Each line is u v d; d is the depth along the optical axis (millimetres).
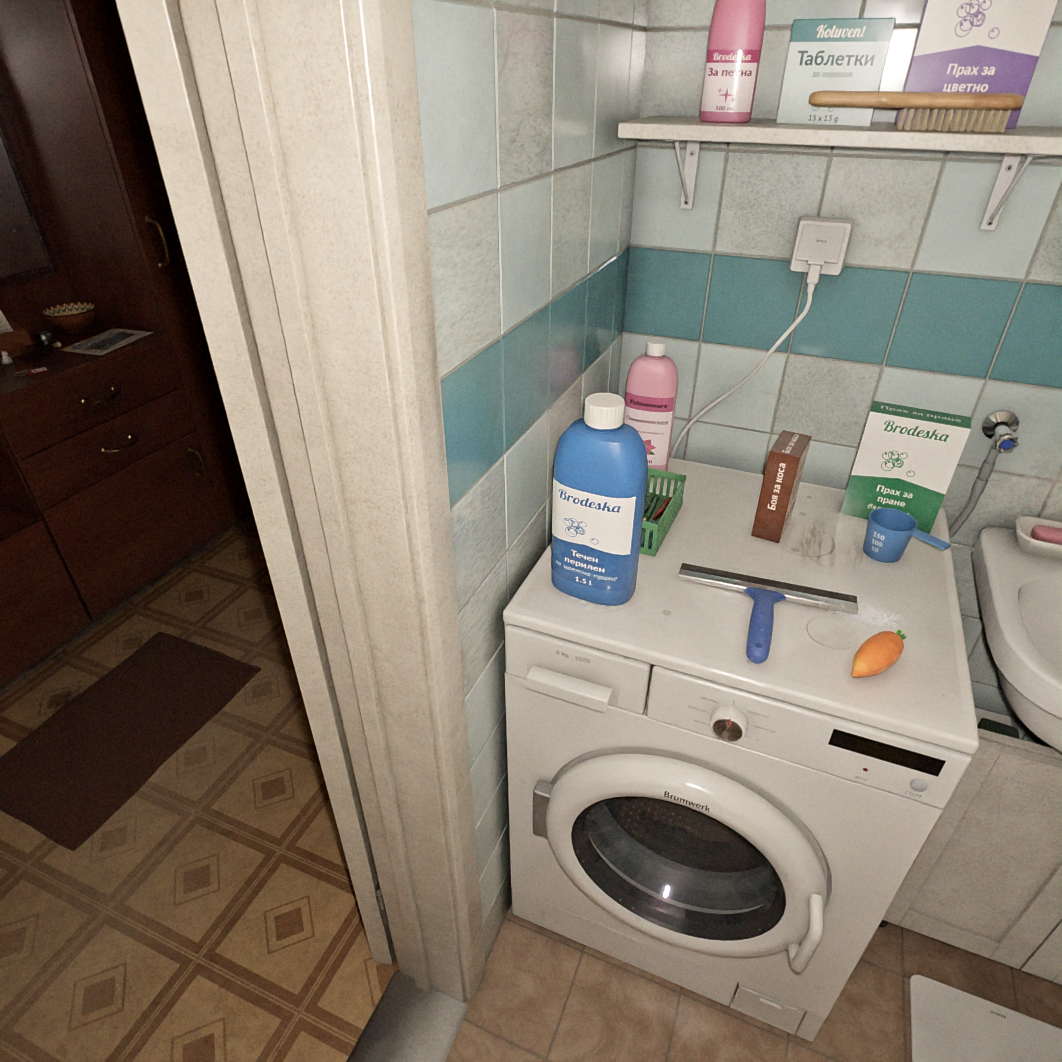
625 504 883
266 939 1415
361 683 860
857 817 916
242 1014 1304
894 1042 1271
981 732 1085
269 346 646
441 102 584
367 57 485
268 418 716
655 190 1146
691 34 1018
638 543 945
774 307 1170
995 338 1070
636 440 863
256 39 492
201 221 602
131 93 1864
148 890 1498
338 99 499
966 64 862
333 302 593
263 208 557
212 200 592
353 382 630
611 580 952
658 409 1212
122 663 2052
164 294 2091
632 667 926
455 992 1304
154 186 1984
